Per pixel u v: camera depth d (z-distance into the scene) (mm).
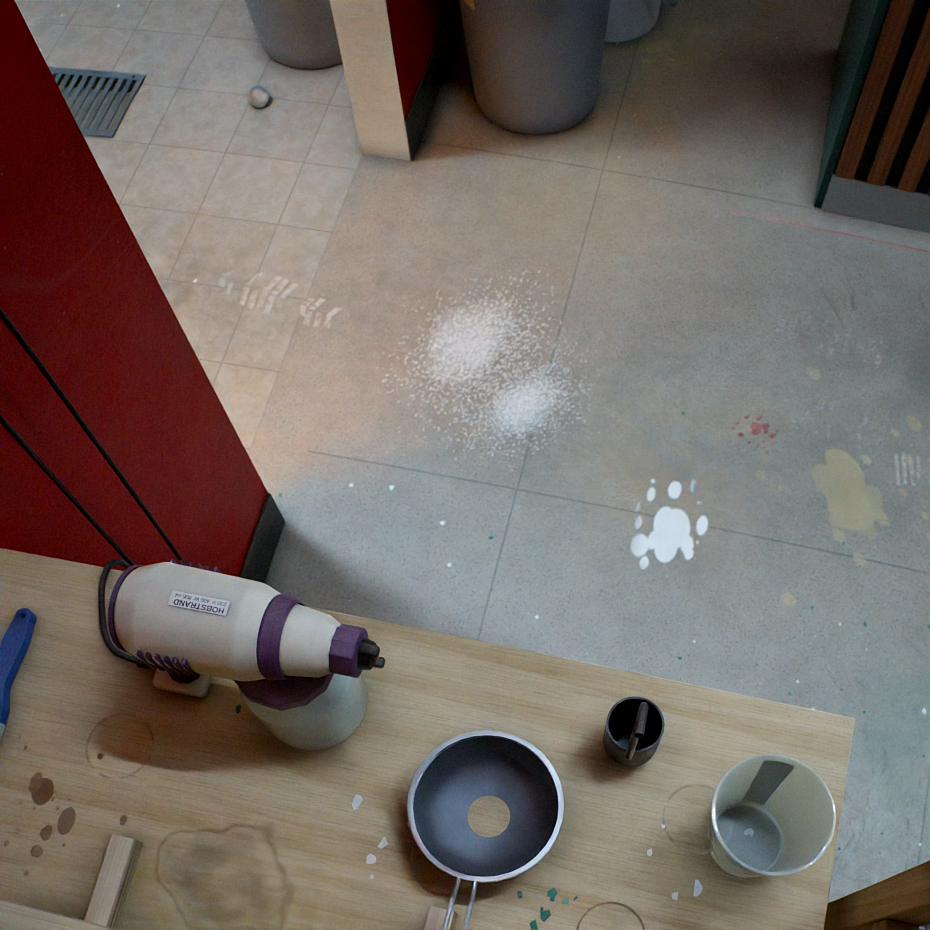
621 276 2048
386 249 2065
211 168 2129
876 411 1964
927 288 2048
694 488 1914
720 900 905
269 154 2139
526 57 1938
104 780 932
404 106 2002
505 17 1850
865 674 1815
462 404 1962
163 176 2124
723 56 2228
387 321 2015
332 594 1852
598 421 1952
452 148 2143
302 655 762
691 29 2252
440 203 2099
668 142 2151
